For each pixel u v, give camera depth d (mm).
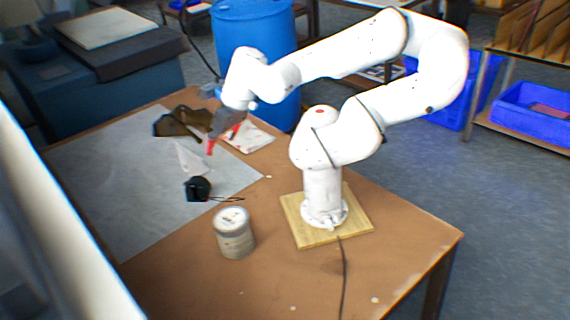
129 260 1024
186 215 1133
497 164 2375
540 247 1883
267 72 853
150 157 1380
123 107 1848
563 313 1624
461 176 2323
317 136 791
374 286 893
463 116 2589
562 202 2091
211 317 872
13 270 321
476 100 2375
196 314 882
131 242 1071
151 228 1106
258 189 1193
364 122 756
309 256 977
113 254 1044
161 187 1244
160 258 1018
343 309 856
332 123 865
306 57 909
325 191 970
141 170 1325
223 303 897
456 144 2566
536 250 1872
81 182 1305
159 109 1651
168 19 5303
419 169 2408
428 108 742
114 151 1433
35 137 3166
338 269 938
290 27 2356
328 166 830
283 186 1193
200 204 1164
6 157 630
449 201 2174
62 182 1318
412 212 1059
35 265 399
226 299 904
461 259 1872
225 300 902
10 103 3707
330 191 973
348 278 916
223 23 2271
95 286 414
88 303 399
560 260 1818
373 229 1025
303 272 941
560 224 1979
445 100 726
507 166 2352
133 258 1028
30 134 3212
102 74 1695
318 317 847
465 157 2455
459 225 2034
